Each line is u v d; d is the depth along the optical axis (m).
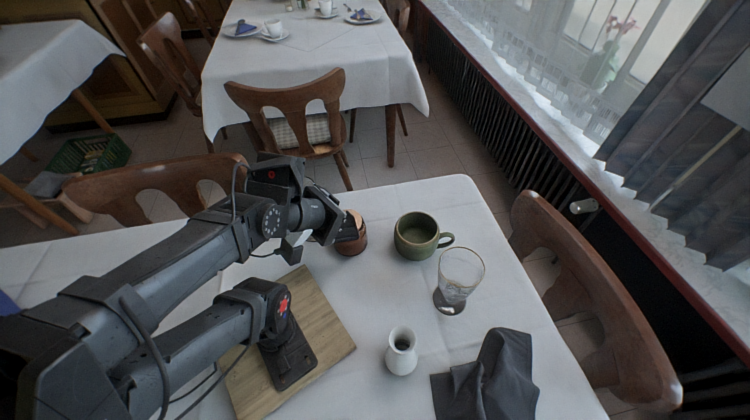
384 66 1.369
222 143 2.173
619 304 0.541
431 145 2.113
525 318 0.569
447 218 0.732
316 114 1.544
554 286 0.695
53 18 1.742
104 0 1.841
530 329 0.555
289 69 1.294
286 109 1.132
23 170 2.017
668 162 0.810
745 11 0.623
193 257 0.285
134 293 0.230
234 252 0.338
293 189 0.447
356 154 2.063
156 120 2.371
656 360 0.460
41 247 0.697
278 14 1.739
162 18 1.559
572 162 1.080
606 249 1.312
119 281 0.228
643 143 0.896
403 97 1.492
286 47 1.428
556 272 1.452
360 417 0.473
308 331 0.546
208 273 0.306
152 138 2.228
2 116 1.238
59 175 1.625
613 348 0.540
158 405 0.271
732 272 0.788
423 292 0.608
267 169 0.433
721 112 0.652
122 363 0.257
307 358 0.516
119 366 0.252
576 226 1.466
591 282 0.601
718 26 0.678
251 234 0.363
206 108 1.300
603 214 1.296
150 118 2.349
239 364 0.512
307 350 0.515
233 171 0.346
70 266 0.663
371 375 0.512
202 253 0.295
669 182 0.847
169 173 0.832
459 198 0.774
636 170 0.903
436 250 0.672
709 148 0.742
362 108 2.445
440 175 1.911
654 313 1.143
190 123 2.348
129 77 2.060
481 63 1.613
